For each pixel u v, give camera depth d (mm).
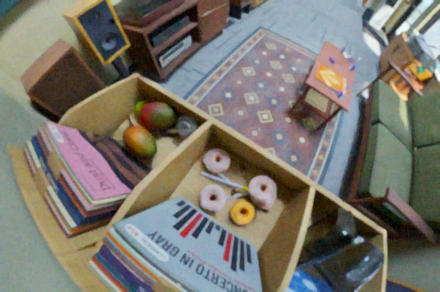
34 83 492
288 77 1549
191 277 216
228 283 244
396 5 1766
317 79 1013
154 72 1315
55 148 270
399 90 1192
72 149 311
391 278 625
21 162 241
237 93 1444
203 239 357
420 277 451
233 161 587
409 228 668
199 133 455
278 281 264
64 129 351
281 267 294
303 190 462
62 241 197
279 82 1515
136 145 493
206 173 569
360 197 847
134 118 641
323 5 2523
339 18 2339
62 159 262
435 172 570
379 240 360
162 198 465
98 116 494
